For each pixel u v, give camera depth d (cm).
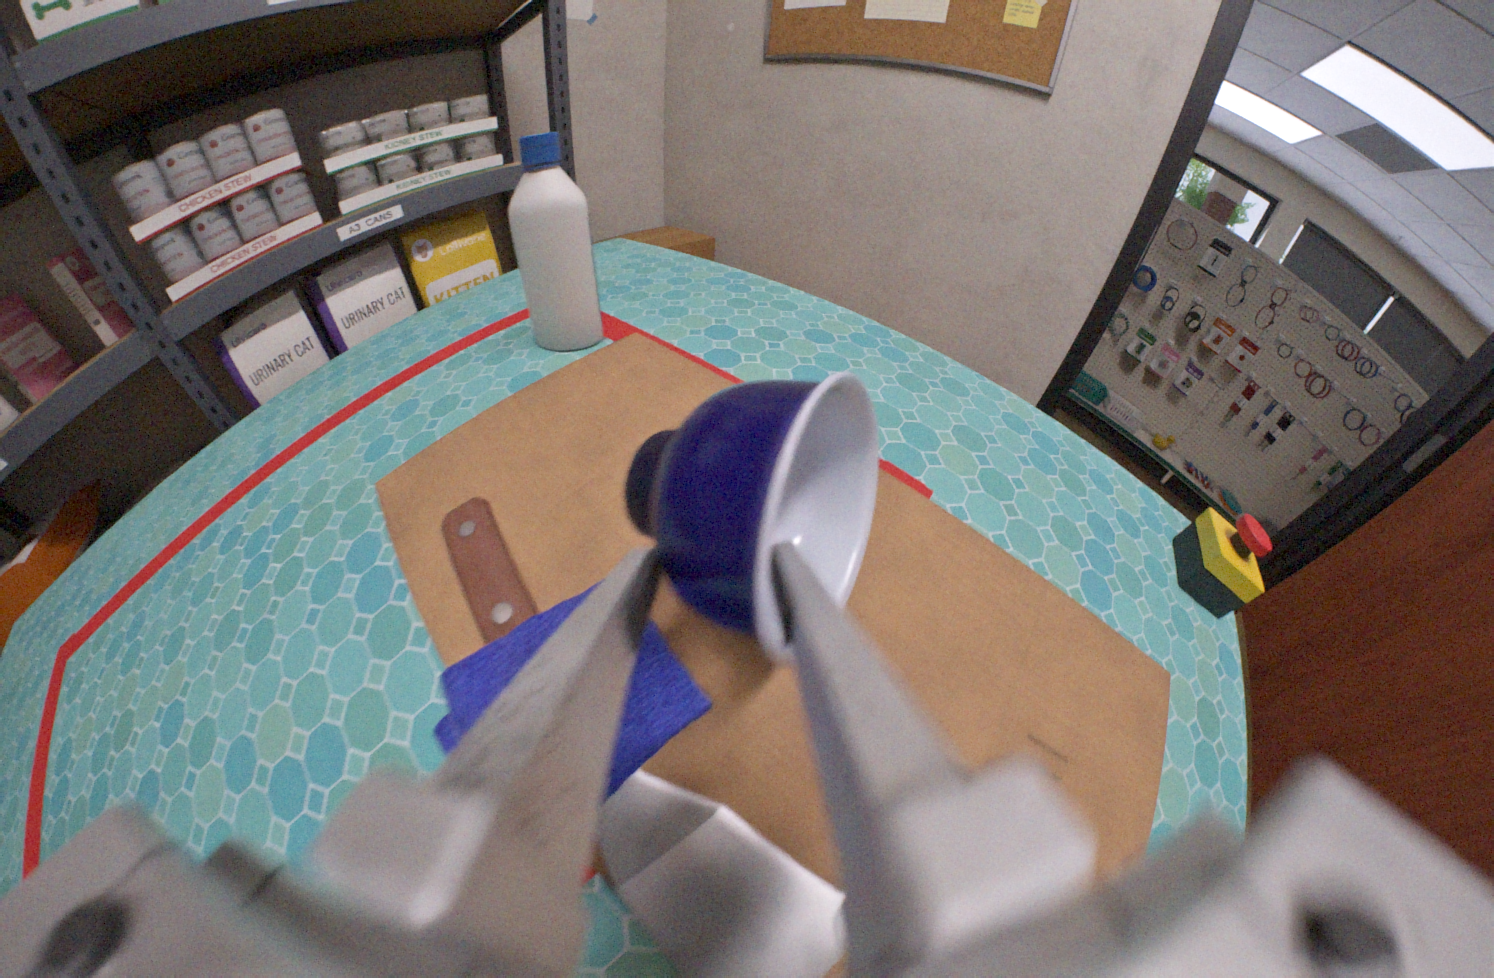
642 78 89.1
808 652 5.6
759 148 96.3
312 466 22.2
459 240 60.5
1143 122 33.7
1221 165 140.6
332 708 11.7
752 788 13.3
